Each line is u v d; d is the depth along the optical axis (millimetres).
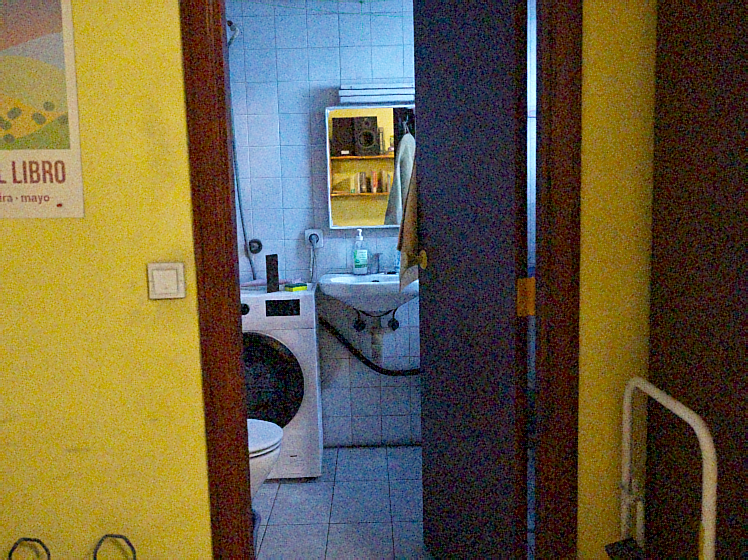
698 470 1363
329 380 3465
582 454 1639
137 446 1637
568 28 1500
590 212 1566
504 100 1680
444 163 2088
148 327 1600
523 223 1672
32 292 1590
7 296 1591
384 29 3249
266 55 3265
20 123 1540
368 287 2997
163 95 1533
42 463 1642
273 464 2454
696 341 1356
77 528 1663
